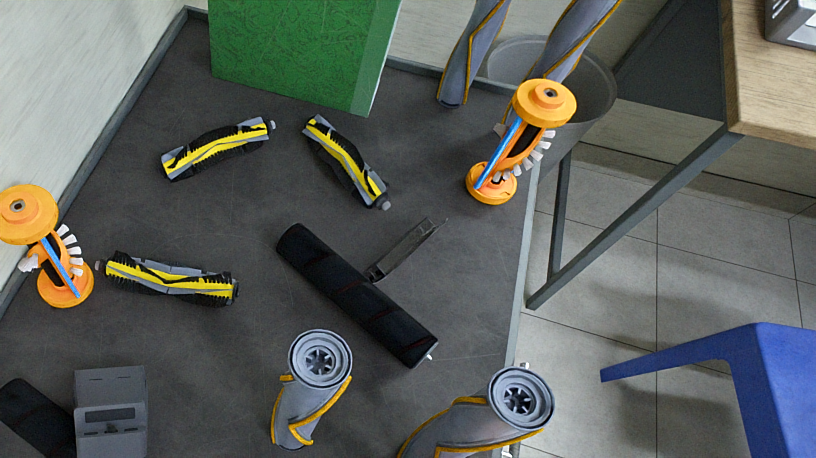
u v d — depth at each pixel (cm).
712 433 138.9
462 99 77.6
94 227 68.4
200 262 66.3
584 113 142.2
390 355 61.2
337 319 63.1
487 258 67.3
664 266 161.4
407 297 64.6
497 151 63.2
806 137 84.7
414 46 161.7
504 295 65.0
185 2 89.2
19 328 61.9
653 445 137.2
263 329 62.4
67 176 70.6
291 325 62.7
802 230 168.1
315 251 62.0
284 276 65.6
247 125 72.3
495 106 79.3
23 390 54.3
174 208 69.9
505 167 65.5
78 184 70.4
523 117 58.0
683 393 143.6
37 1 54.7
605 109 130.5
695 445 137.4
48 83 60.6
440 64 164.0
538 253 162.8
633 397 142.8
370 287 59.9
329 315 63.4
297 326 62.7
